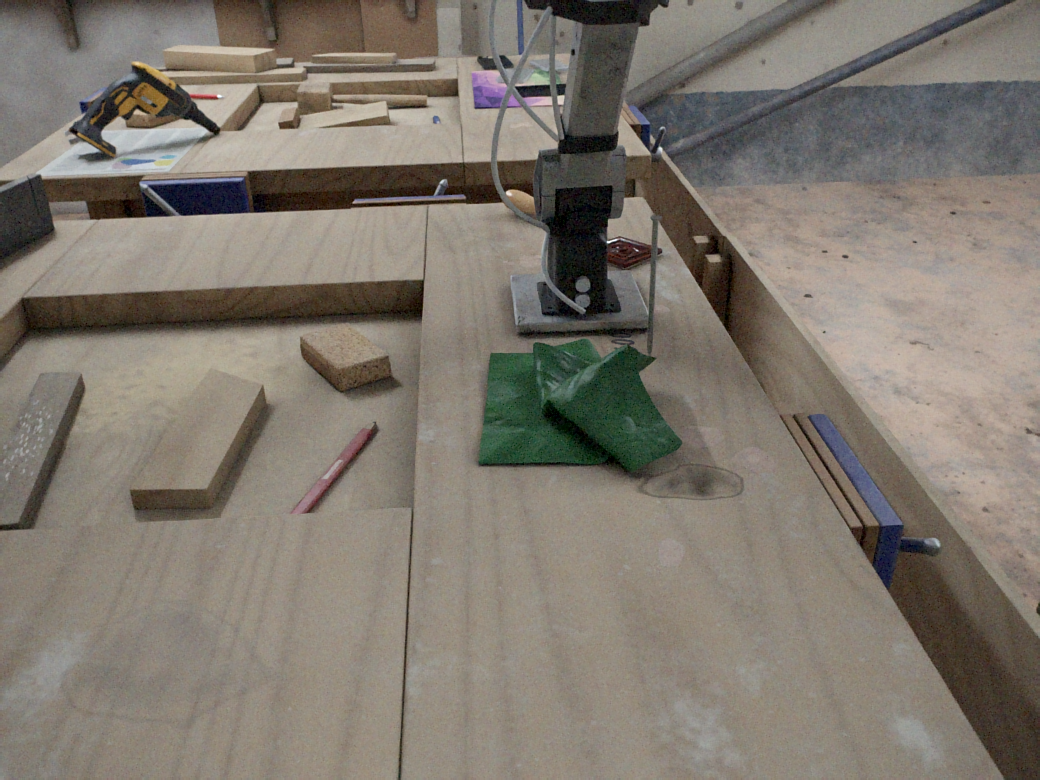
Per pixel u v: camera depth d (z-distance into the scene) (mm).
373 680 610
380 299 1225
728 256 2031
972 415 2539
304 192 1857
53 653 637
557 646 633
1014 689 1017
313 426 983
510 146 1797
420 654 629
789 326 1669
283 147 1827
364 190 1863
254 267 1264
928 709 580
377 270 1245
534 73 2425
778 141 4331
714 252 2113
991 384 2687
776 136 4319
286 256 1299
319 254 1303
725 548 721
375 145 1825
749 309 1900
